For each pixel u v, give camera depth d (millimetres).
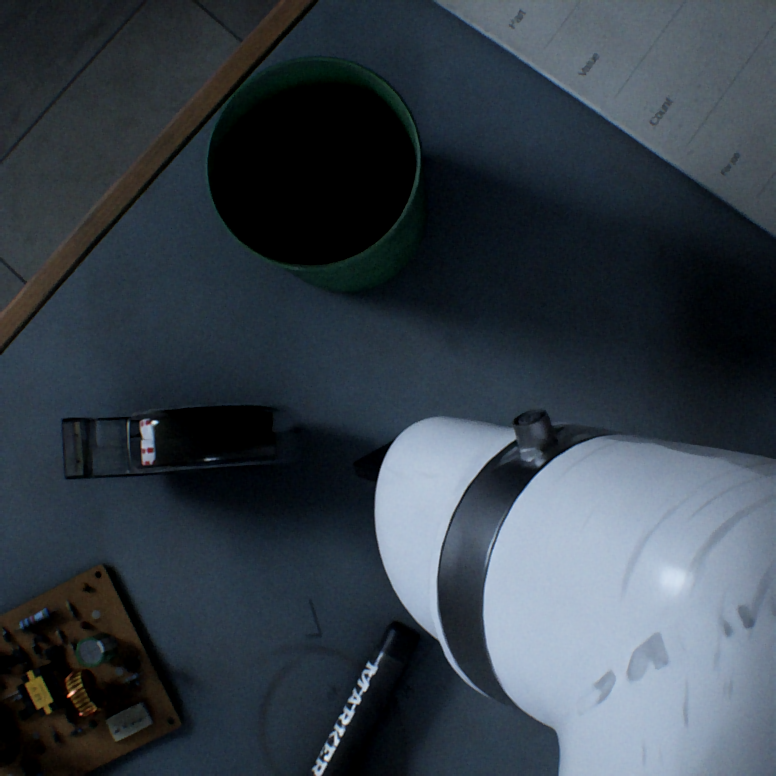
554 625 314
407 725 607
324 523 616
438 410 615
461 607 346
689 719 284
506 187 618
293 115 581
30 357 632
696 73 609
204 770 614
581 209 615
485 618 337
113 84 1426
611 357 610
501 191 618
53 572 625
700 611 280
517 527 333
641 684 291
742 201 604
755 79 606
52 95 1431
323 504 617
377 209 620
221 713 615
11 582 626
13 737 611
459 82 623
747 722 279
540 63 615
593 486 322
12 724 619
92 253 633
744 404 604
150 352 627
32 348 632
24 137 1431
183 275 628
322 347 621
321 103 577
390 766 607
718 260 608
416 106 624
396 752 607
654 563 290
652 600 288
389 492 395
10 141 1432
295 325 622
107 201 634
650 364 608
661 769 290
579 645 307
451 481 371
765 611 277
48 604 621
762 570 279
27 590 626
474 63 623
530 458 353
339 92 562
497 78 622
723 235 609
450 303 617
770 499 292
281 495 618
